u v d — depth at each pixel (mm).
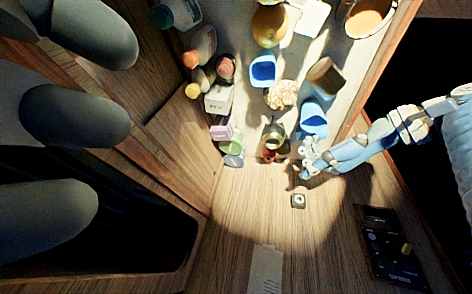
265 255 508
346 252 473
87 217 53
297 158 722
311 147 485
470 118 207
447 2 437
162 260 560
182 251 567
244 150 751
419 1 252
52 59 184
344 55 361
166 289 399
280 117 551
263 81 379
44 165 390
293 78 431
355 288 419
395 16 289
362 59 360
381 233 473
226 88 464
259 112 554
